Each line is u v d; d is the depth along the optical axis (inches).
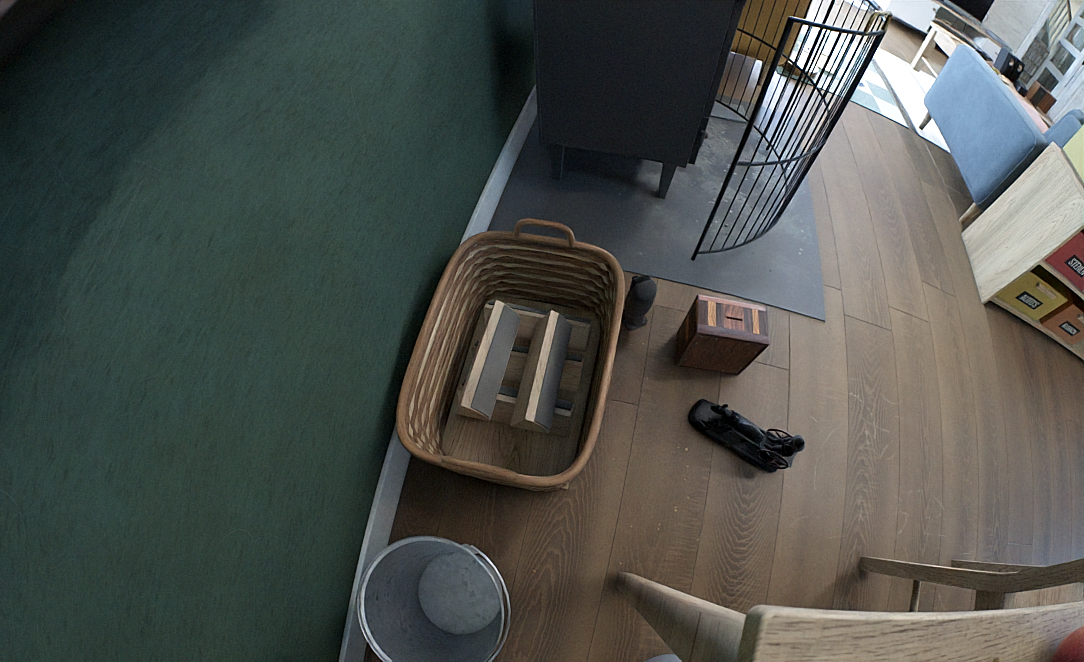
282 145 14.21
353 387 26.54
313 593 24.57
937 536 34.99
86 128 5.28
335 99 16.18
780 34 43.87
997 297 42.15
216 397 14.69
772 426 38.64
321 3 11.77
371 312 26.71
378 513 32.62
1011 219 35.82
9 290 4.60
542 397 33.36
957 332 42.32
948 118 45.01
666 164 41.17
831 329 41.80
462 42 25.83
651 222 45.24
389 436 33.67
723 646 10.26
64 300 6.72
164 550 12.15
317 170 17.18
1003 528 34.70
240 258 14.24
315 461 23.47
